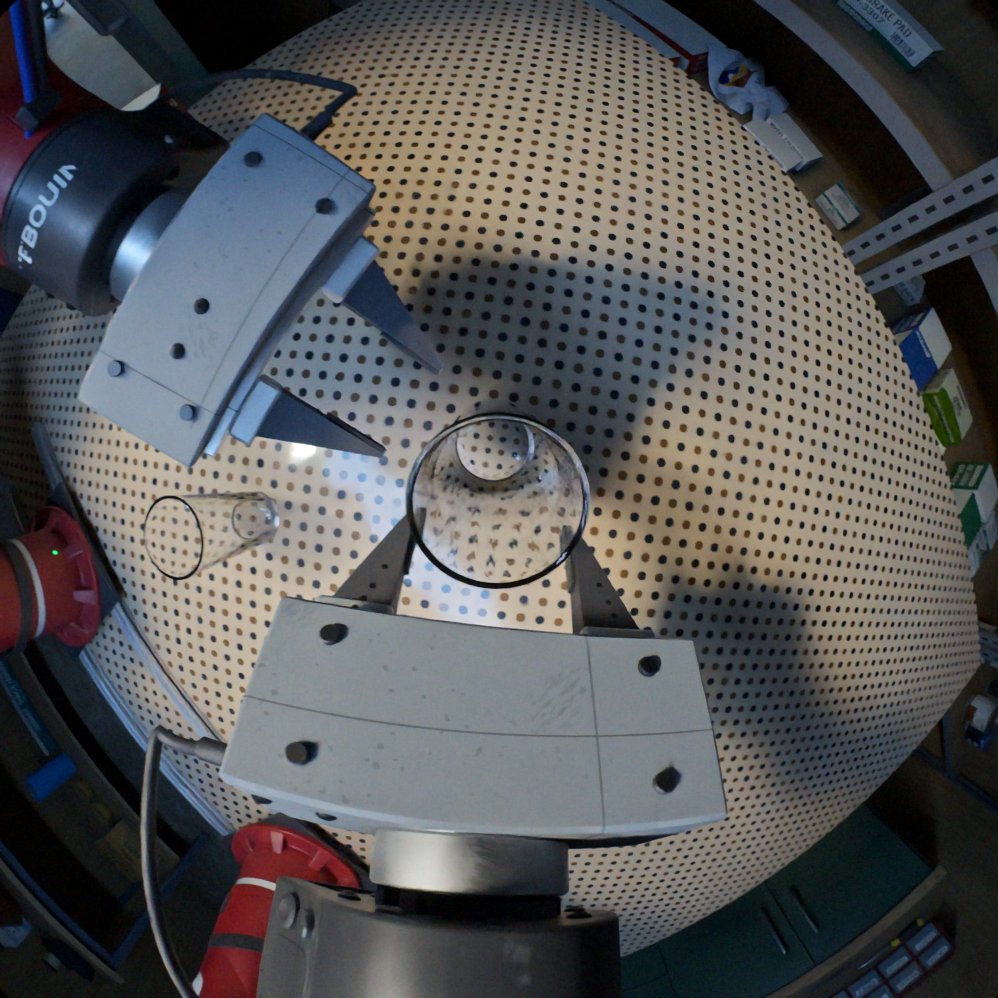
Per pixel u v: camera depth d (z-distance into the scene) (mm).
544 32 387
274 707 92
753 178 413
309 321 424
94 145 71
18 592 294
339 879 448
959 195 242
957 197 247
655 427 440
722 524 450
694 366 435
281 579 447
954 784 805
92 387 109
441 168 410
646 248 422
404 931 56
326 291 157
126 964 667
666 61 393
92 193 78
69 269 88
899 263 412
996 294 278
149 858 75
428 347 187
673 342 432
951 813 725
